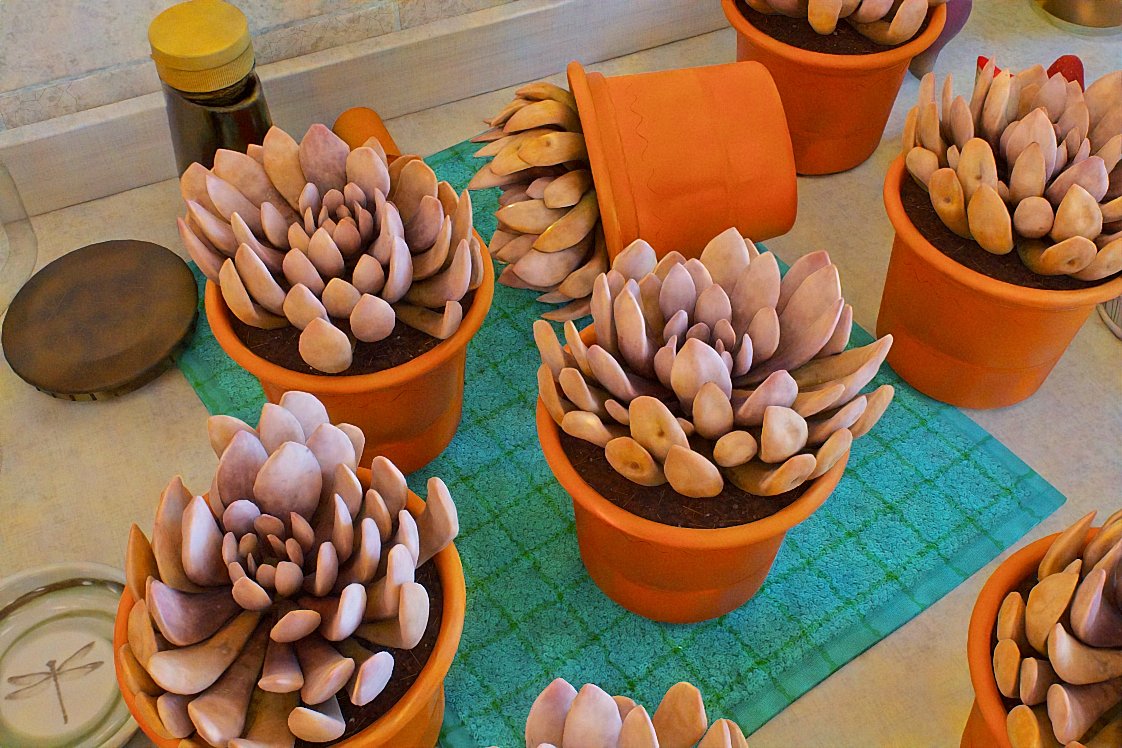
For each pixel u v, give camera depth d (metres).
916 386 0.603
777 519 0.449
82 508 0.567
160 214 0.694
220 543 0.406
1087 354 0.632
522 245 0.577
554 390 0.454
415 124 0.746
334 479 0.421
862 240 0.684
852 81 0.658
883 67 0.651
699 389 0.434
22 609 0.519
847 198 0.706
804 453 0.456
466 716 0.499
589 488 0.458
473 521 0.559
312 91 0.710
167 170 0.706
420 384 0.520
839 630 0.525
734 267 0.480
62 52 0.648
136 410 0.604
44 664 0.508
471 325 0.509
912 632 0.529
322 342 0.465
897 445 0.588
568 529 0.556
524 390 0.608
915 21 0.621
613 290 0.482
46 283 0.621
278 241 0.499
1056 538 0.450
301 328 0.484
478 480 0.574
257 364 0.495
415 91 0.741
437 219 0.490
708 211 0.577
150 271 0.620
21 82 0.650
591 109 0.562
